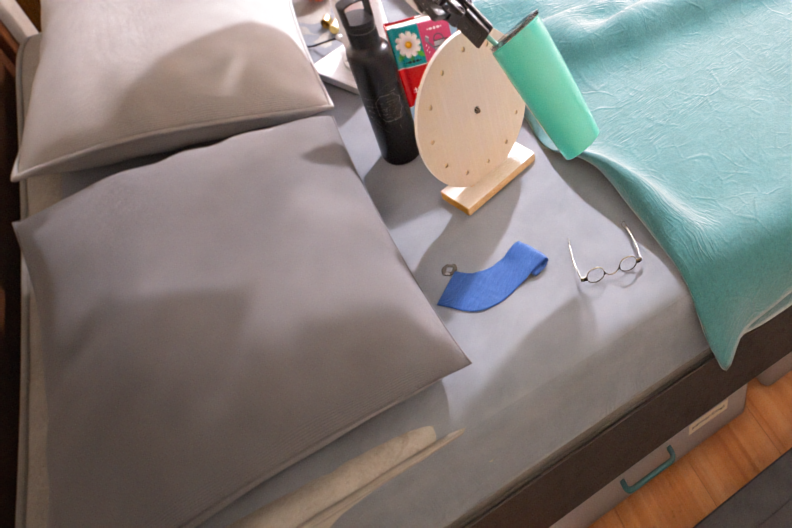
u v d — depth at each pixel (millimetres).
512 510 1070
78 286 888
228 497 799
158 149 1217
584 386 1038
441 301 1048
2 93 1443
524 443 1023
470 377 958
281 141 1080
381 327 884
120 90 1181
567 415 1054
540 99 992
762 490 1212
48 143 1137
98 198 999
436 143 1098
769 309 1202
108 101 1174
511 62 969
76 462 762
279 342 838
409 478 908
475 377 959
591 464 1148
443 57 1052
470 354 985
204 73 1224
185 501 775
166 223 950
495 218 1177
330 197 1007
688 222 1119
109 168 1246
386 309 904
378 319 889
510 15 1594
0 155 1311
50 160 1137
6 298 1117
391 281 938
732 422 1521
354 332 866
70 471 761
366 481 880
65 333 856
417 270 1093
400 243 1133
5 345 1061
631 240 1147
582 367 1003
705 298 1091
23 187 1230
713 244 1105
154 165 1056
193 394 794
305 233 944
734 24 1614
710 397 1295
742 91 1433
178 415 783
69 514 748
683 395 1223
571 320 1033
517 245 1116
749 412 1538
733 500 1199
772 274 1156
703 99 1410
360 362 859
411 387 888
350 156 1281
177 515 773
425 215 1178
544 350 993
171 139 1216
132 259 905
